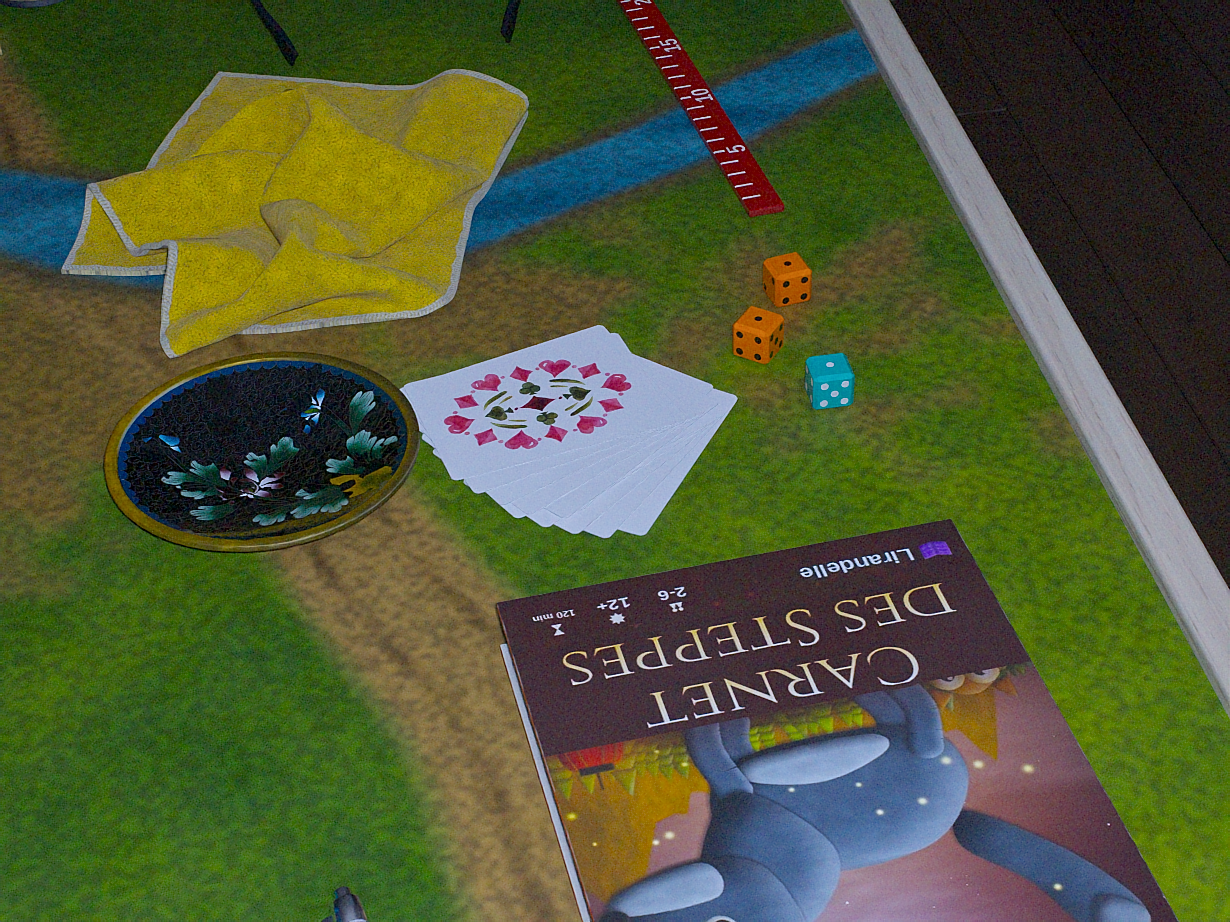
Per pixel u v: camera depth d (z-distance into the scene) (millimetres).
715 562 761
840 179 989
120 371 892
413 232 960
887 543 767
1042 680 714
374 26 1110
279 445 844
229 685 753
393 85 1055
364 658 761
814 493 823
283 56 1089
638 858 661
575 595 750
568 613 744
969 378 875
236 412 855
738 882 653
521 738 730
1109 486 816
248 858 694
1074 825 666
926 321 905
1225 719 729
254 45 1098
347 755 727
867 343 894
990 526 806
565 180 995
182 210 958
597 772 688
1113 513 810
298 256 886
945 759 688
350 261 898
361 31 1106
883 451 841
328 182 949
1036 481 825
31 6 1133
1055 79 2848
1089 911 641
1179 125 2753
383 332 908
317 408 855
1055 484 823
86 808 712
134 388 883
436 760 724
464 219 963
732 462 838
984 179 971
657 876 655
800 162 1001
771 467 835
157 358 898
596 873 657
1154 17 2967
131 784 719
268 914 676
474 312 918
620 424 849
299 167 947
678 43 1080
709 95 1041
